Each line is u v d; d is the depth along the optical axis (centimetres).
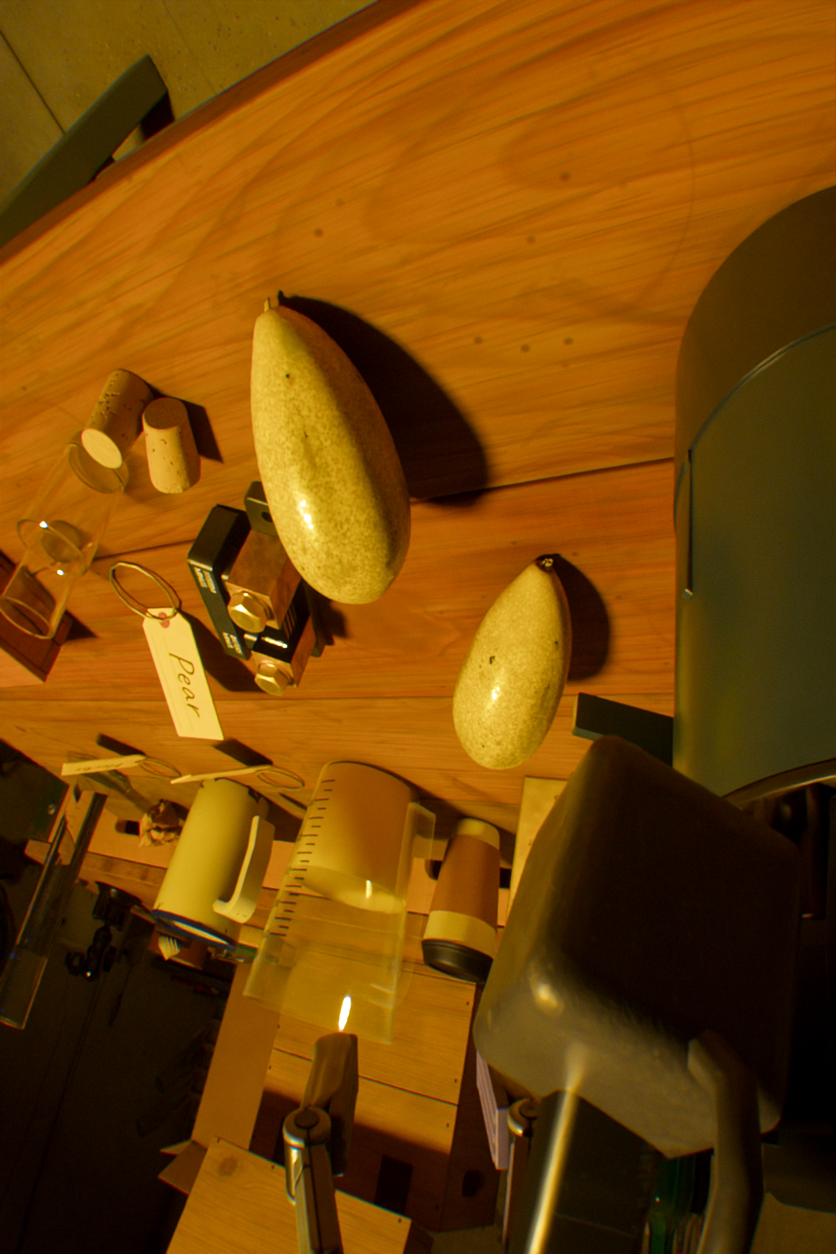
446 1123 73.6
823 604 11.5
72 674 55.8
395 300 22.2
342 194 19.8
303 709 49.3
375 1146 75.4
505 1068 6.2
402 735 48.6
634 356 21.7
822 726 10.6
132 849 96.6
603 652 34.7
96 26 89.5
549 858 6.0
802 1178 13.4
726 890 5.6
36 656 44.4
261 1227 67.0
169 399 28.0
